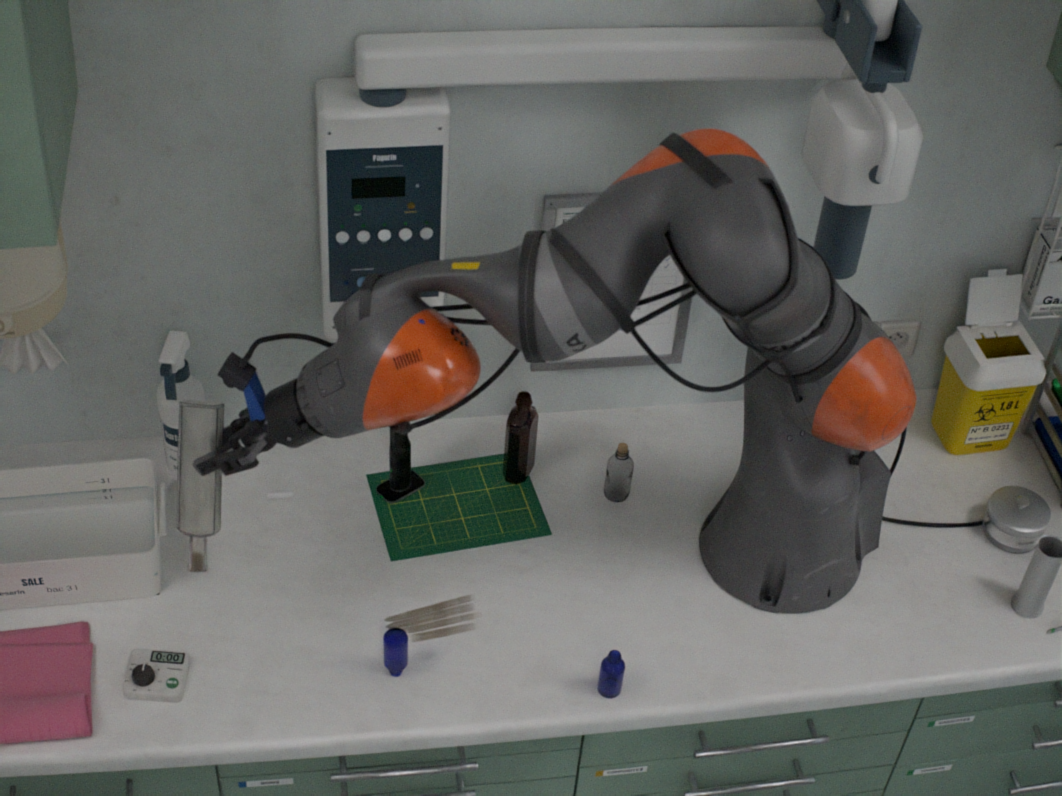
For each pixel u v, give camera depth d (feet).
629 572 7.295
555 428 7.991
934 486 7.836
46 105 5.427
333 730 6.528
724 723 7.020
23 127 5.231
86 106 6.427
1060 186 7.550
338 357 5.680
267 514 7.427
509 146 6.915
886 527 7.604
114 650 6.757
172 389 7.044
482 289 5.517
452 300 7.469
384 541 7.347
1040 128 7.281
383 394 5.595
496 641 6.944
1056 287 7.688
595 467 7.799
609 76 6.415
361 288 5.618
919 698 7.152
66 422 7.613
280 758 6.520
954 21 6.794
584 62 6.350
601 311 5.447
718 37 6.424
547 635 6.987
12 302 6.365
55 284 6.509
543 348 5.516
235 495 7.505
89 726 6.413
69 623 6.810
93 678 6.634
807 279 5.498
